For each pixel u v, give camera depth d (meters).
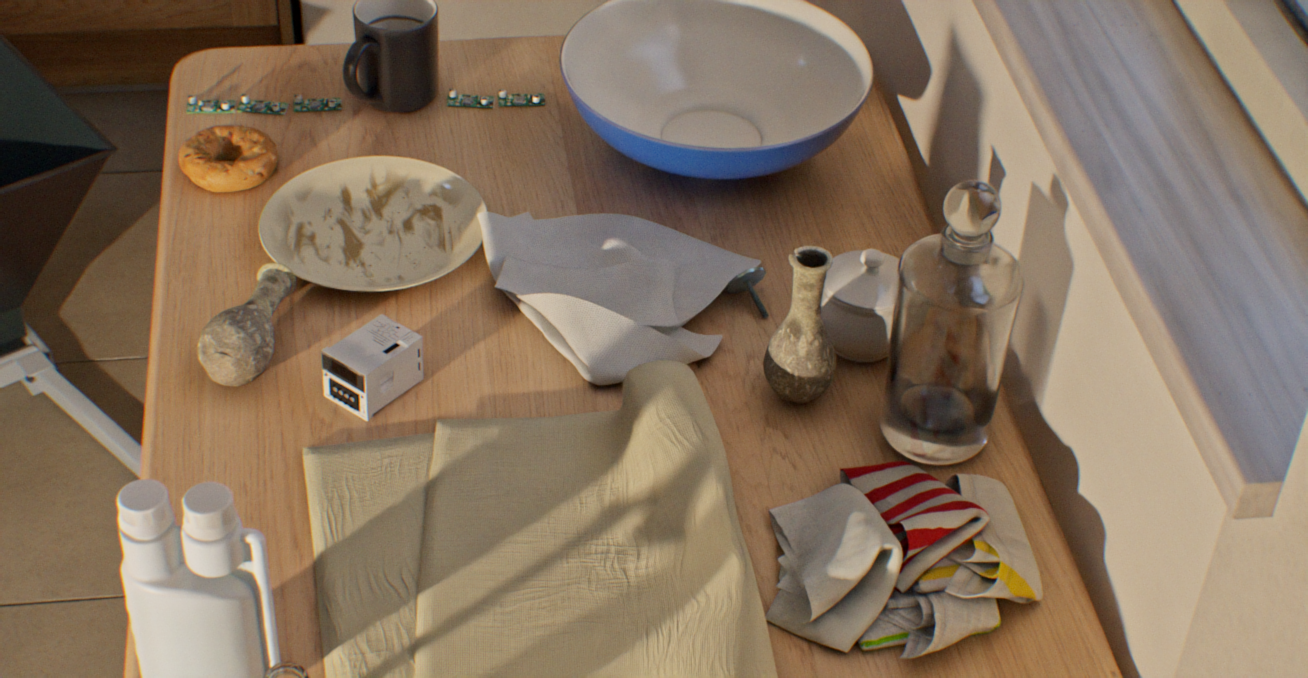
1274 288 1.333
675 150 1.761
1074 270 1.527
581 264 1.768
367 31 1.885
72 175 2.476
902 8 1.971
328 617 1.437
